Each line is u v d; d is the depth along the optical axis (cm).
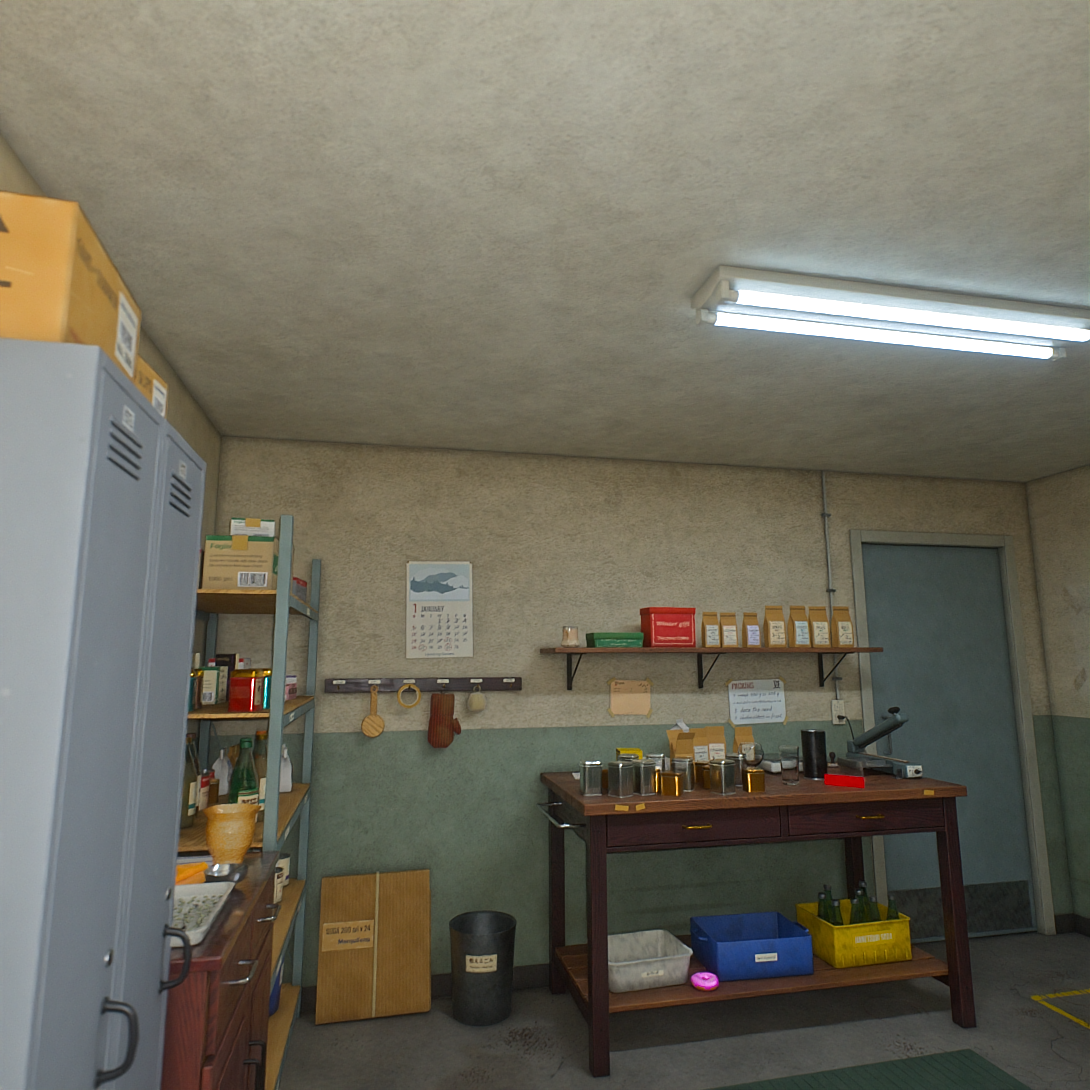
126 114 131.9
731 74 123.4
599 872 256.9
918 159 144.7
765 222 165.3
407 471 337.2
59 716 82.3
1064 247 176.0
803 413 294.7
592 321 213.5
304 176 149.0
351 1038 272.2
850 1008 294.0
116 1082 103.8
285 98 128.3
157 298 199.0
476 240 172.0
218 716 207.5
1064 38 116.6
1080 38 116.6
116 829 100.6
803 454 354.2
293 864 301.0
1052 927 371.7
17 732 81.2
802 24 113.7
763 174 148.9
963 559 399.9
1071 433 322.6
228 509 317.4
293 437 323.9
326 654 316.9
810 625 350.4
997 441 334.1
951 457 360.6
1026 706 389.0
